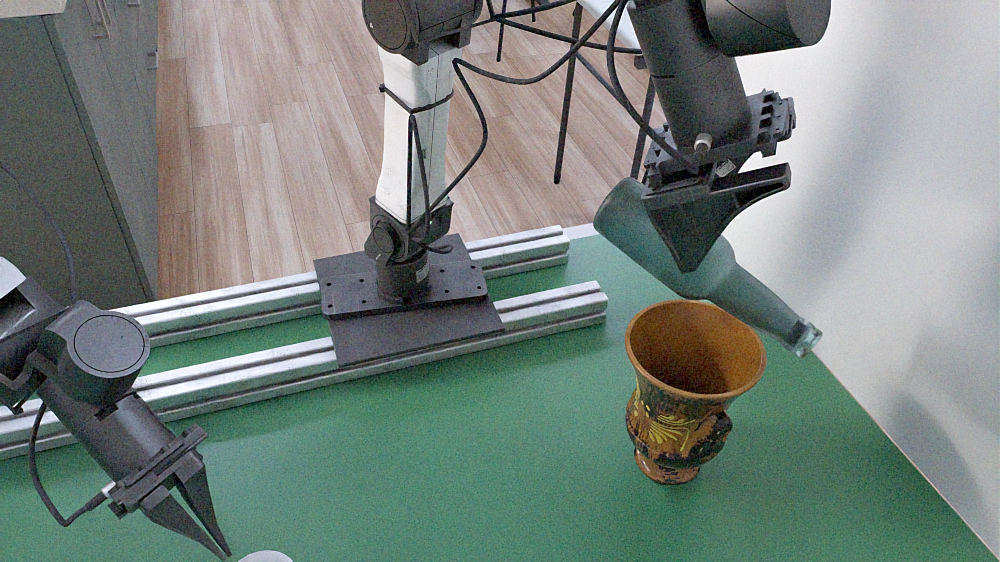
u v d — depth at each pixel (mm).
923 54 721
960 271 728
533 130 3001
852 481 817
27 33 1556
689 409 705
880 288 831
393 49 679
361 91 3223
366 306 928
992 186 679
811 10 465
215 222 2511
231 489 797
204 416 868
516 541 757
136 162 2177
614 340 971
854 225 850
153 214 2285
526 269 1067
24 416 822
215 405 867
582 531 766
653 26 510
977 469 755
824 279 915
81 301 599
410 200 788
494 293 1035
